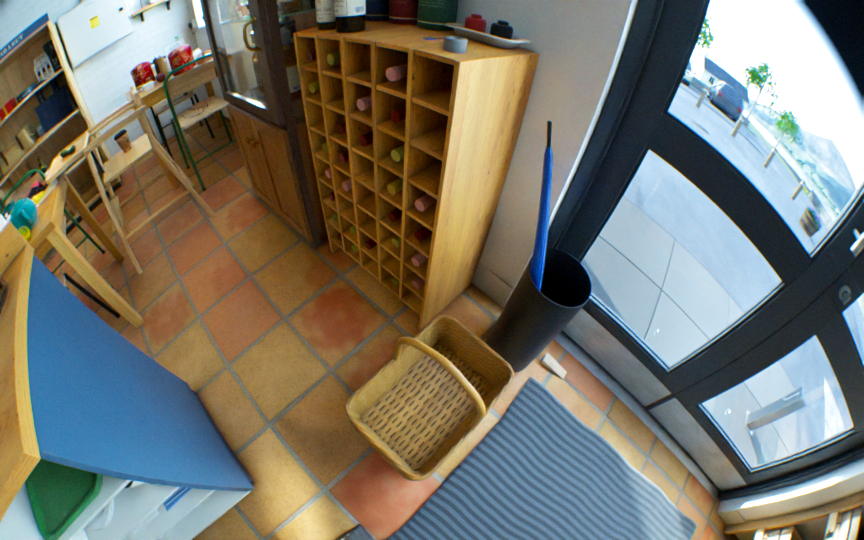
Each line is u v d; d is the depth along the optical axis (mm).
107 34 942
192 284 1342
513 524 884
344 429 1056
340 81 719
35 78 671
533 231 946
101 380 447
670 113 447
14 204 474
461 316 1285
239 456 983
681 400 874
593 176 720
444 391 928
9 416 160
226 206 1613
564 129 638
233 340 1207
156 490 503
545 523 877
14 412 165
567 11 398
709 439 804
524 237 992
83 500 303
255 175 1406
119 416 440
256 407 1080
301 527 876
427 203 775
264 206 1601
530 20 475
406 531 878
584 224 867
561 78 543
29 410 191
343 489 953
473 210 867
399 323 1263
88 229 1607
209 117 2324
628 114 536
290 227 1518
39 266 357
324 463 994
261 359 1172
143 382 652
